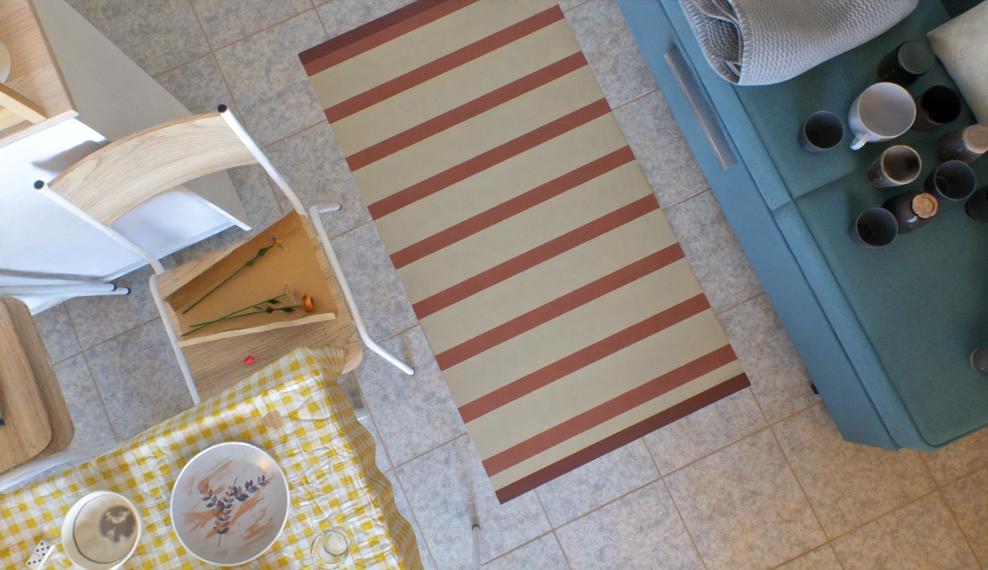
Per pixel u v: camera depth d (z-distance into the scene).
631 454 1.989
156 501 1.256
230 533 1.240
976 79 1.587
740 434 1.992
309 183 2.098
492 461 1.986
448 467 1.990
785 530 1.959
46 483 1.253
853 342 1.645
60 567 1.244
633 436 1.989
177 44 2.157
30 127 1.168
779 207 1.714
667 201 2.078
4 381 1.511
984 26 1.545
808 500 1.969
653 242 2.058
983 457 1.977
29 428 1.498
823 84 1.674
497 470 1.982
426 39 2.144
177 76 2.144
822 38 1.577
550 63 2.130
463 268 2.055
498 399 2.007
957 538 1.952
